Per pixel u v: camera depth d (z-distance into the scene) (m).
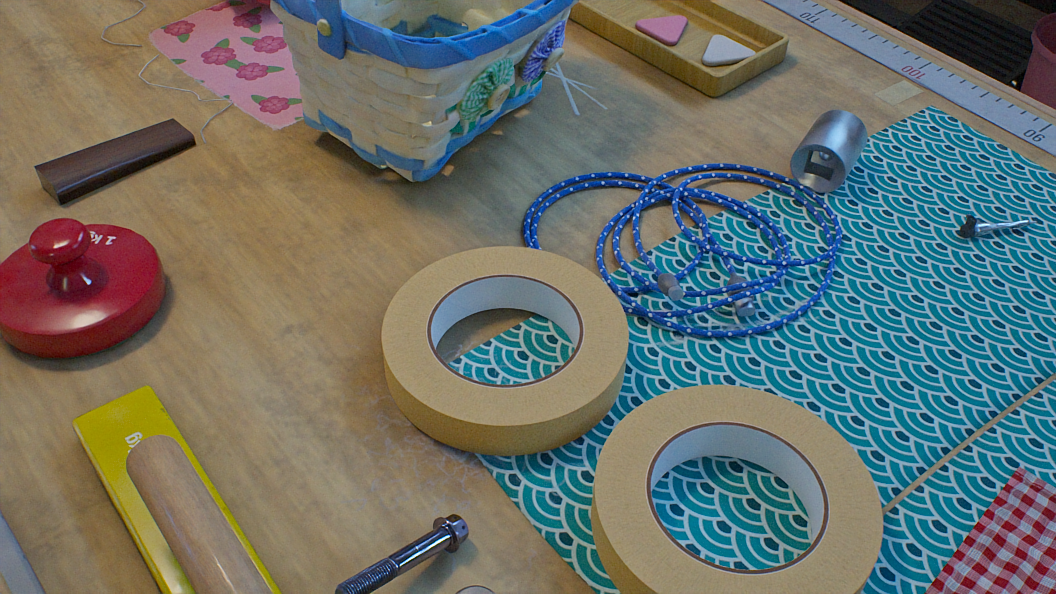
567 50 0.766
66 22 0.781
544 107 0.710
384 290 0.574
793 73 0.748
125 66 0.738
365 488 0.478
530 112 0.705
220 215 0.619
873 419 0.513
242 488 0.476
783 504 0.475
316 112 0.644
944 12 2.245
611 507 0.443
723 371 0.534
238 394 0.517
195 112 0.697
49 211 0.618
